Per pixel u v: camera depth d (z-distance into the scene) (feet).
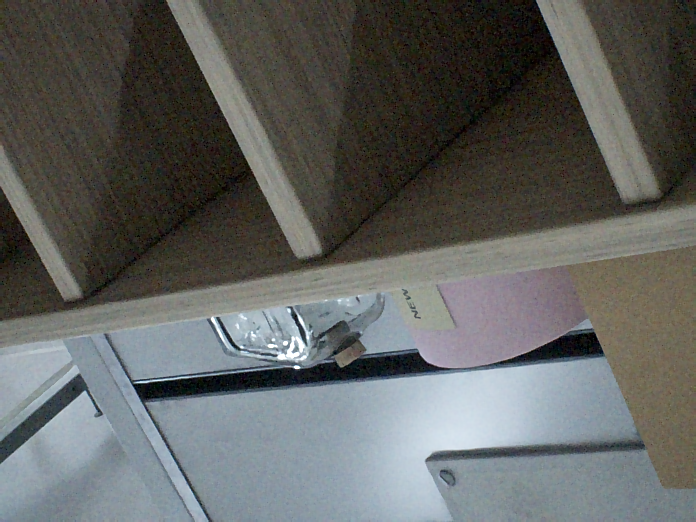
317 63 1.536
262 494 2.753
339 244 1.530
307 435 2.593
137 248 1.832
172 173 1.888
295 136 1.500
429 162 1.654
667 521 2.214
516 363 2.238
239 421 2.677
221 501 2.835
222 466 2.775
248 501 2.788
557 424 2.258
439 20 1.692
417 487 2.507
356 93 1.575
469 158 1.603
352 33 1.582
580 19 1.208
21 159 1.723
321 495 2.659
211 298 1.617
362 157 1.569
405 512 2.558
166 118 1.891
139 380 2.777
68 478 14.797
